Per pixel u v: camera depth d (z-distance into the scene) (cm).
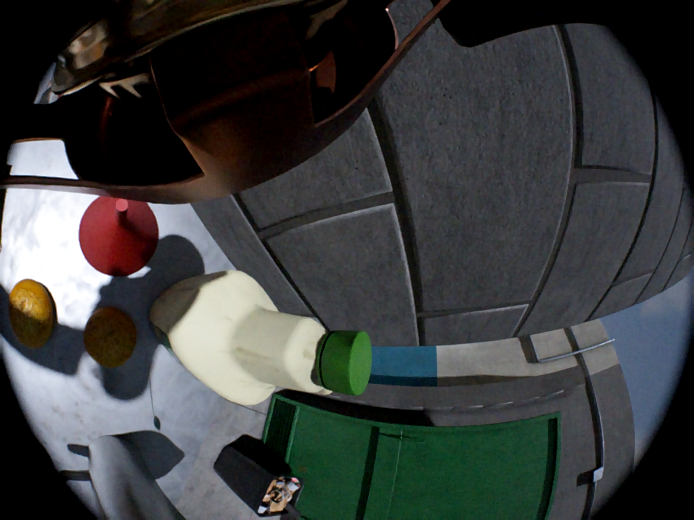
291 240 23.8
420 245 19.6
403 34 7.1
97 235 9.3
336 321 34.9
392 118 12.1
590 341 63.5
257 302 15.8
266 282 32.5
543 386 61.1
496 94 8.1
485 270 19.1
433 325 28.6
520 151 10.1
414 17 5.8
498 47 5.3
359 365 10.4
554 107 6.2
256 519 55.3
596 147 5.6
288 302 35.2
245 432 91.3
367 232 20.3
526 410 66.1
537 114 7.4
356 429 90.6
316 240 22.8
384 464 69.0
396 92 10.6
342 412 120.2
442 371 118.8
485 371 102.7
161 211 19.3
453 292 22.8
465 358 118.1
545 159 9.4
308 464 81.1
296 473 77.7
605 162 5.6
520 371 87.9
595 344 58.7
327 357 9.9
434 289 23.3
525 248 15.5
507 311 22.3
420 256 20.5
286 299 34.6
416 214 17.4
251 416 101.0
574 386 46.8
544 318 21.1
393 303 27.2
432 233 18.2
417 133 12.4
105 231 9.8
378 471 67.0
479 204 14.6
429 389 98.0
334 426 96.0
